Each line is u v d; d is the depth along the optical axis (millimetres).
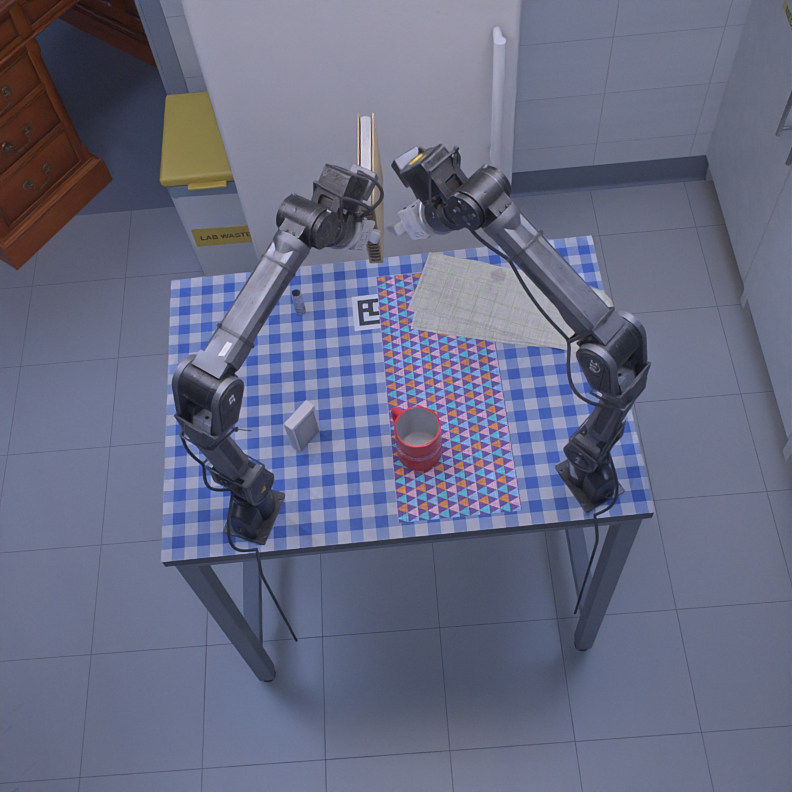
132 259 3188
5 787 2413
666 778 2320
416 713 2431
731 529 2606
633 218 3129
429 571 2607
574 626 2509
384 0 1748
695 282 2995
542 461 1754
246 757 2408
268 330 1931
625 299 2982
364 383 1858
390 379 1856
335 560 2640
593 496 1681
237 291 1983
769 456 2700
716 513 2631
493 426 1793
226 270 2904
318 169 2106
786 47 2399
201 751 2422
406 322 1916
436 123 2010
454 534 1708
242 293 1394
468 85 1928
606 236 3102
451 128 2025
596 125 2964
